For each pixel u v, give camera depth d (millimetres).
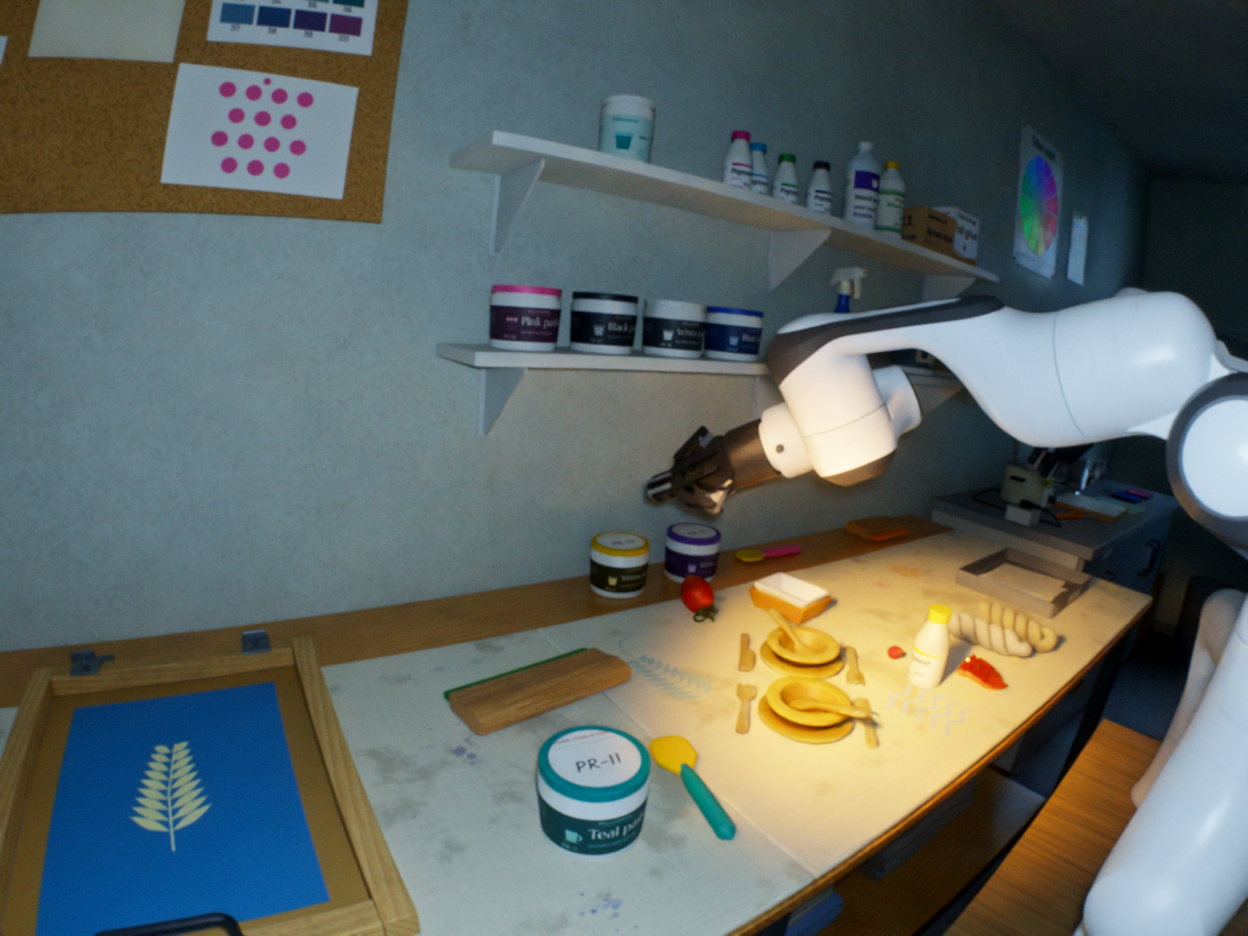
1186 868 307
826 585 1318
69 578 716
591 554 1180
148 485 770
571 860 558
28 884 350
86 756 527
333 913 416
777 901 529
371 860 480
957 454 2058
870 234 1257
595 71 1021
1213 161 2400
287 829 521
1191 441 316
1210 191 2690
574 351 1007
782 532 1597
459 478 1069
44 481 674
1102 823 835
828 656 945
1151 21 1478
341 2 742
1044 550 1703
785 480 1557
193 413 791
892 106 1491
